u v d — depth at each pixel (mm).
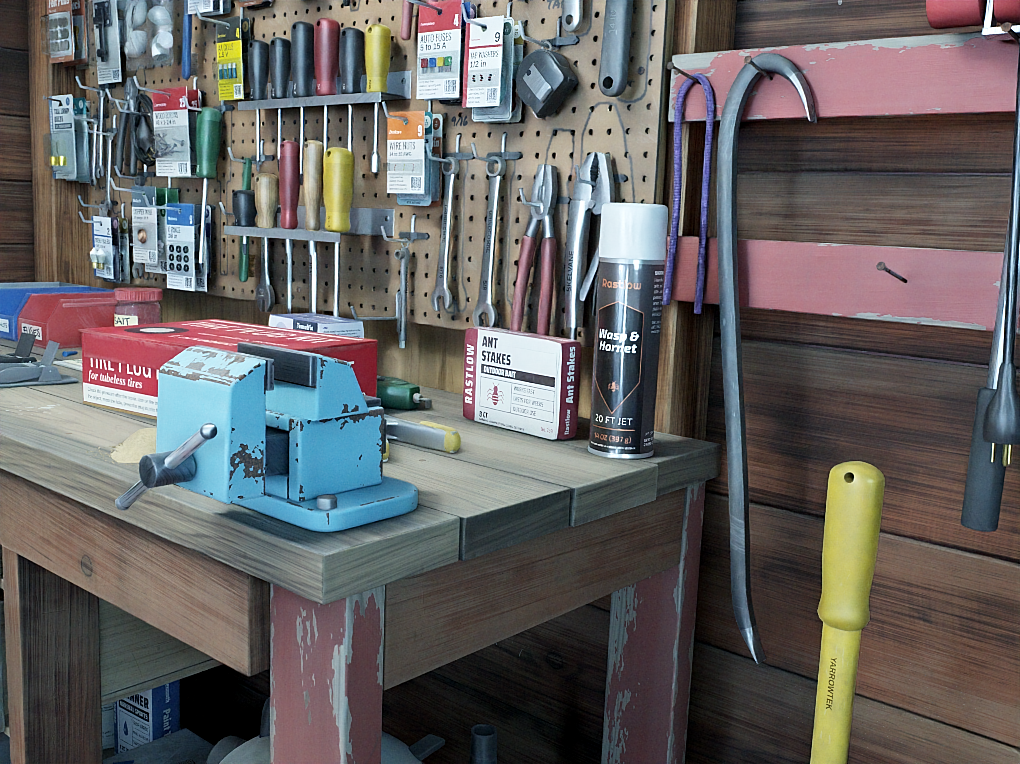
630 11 1078
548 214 1177
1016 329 848
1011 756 1033
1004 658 1030
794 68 985
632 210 963
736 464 1040
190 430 700
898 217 1059
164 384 718
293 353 729
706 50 1115
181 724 2072
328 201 1314
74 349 1574
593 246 1164
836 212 1101
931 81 920
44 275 2007
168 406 716
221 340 1091
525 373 1088
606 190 1118
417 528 750
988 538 1029
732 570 1050
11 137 1968
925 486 1065
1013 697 1028
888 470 1089
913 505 1075
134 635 1224
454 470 927
